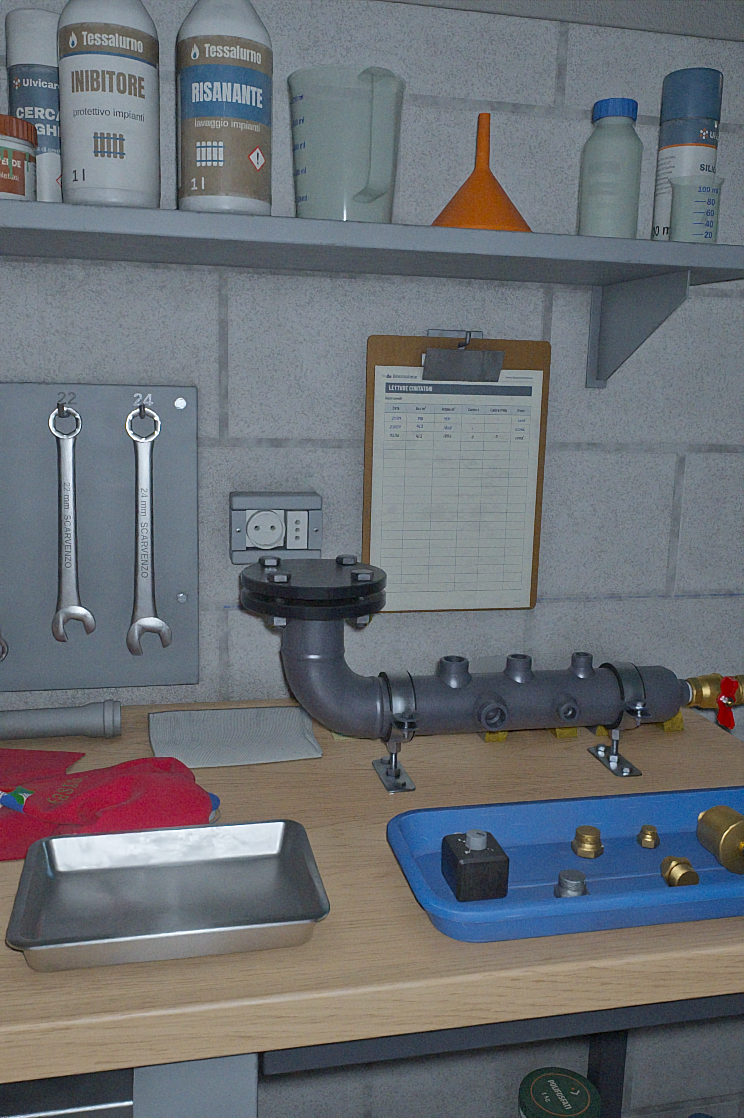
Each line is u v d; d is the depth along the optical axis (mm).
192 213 881
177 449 1139
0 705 1161
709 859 840
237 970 671
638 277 1113
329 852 840
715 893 728
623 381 1257
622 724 1019
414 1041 718
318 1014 652
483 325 1203
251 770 1008
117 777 870
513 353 1187
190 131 895
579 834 836
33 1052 613
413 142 1145
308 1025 652
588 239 965
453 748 1083
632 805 884
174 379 1136
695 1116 1421
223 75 878
